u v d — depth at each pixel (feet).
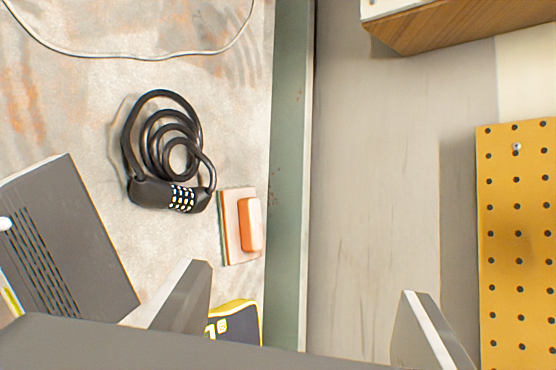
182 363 0.242
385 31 1.813
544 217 1.570
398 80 2.048
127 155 1.656
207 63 2.034
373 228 2.026
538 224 1.578
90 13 1.654
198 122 1.940
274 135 2.274
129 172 1.724
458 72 1.893
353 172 2.121
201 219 1.954
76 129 1.589
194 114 1.928
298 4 2.292
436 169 1.895
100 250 1.512
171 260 1.832
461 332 1.756
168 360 0.243
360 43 2.189
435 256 1.851
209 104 2.027
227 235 1.998
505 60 1.790
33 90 1.495
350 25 2.236
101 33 1.679
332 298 2.101
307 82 2.206
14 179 1.341
